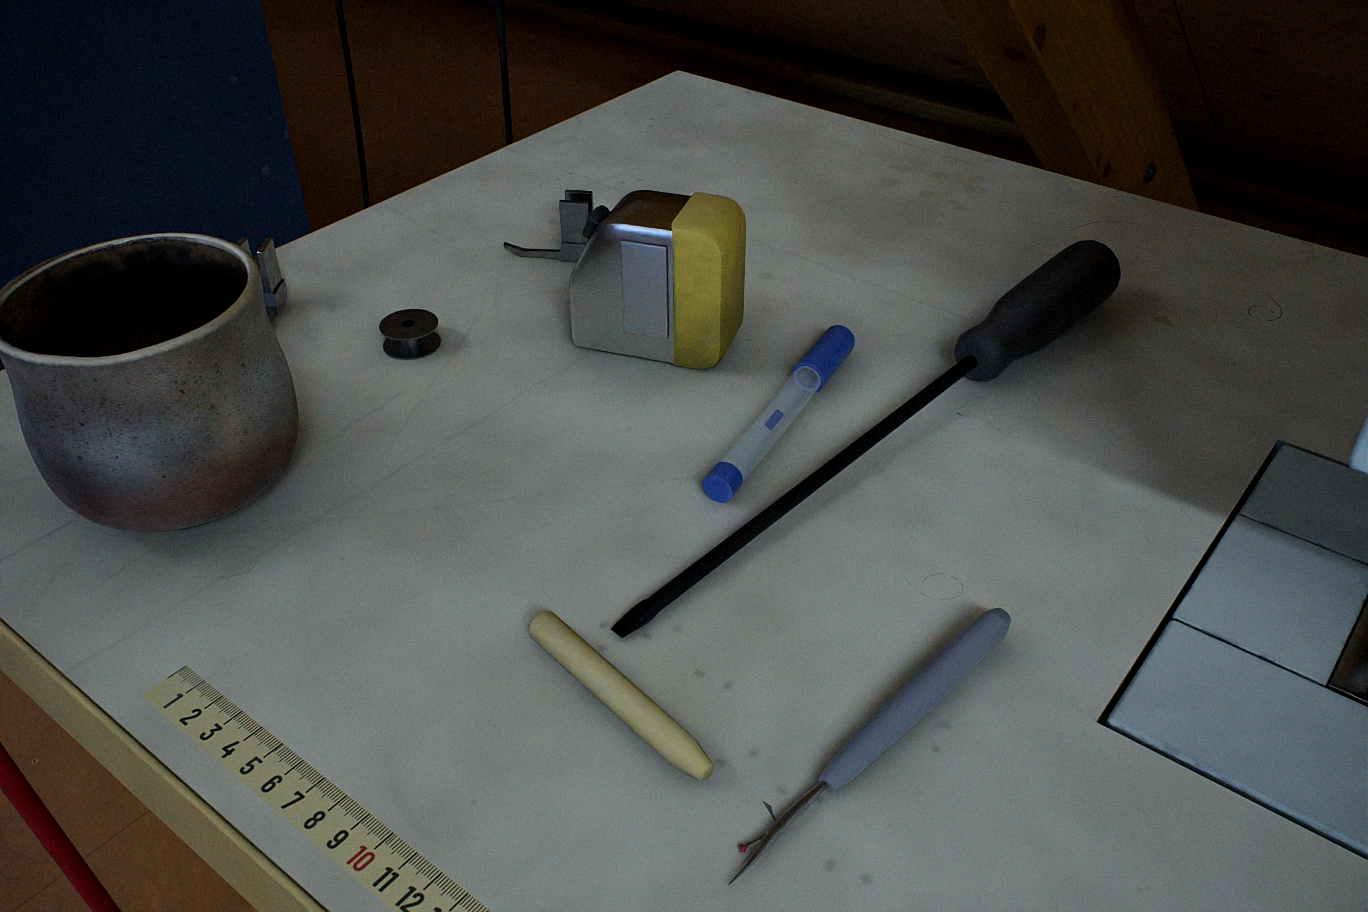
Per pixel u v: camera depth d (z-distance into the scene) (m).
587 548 0.418
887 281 0.571
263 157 1.405
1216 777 0.339
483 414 0.484
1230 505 0.436
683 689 0.366
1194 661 0.373
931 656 0.377
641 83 3.020
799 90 2.976
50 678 0.375
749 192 0.651
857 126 0.725
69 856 0.598
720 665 0.374
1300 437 0.469
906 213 0.629
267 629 0.387
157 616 0.392
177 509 0.401
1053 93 1.456
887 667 0.373
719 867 0.316
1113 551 0.416
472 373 0.508
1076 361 0.514
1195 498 0.439
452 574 0.408
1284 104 2.085
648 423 0.478
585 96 2.949
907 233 0.611
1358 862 0.317
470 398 0.493
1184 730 0.351
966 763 0.343
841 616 0.391
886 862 0.317
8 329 0.392
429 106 2.900
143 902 1.188
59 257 0.416
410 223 0.622
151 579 0.407
